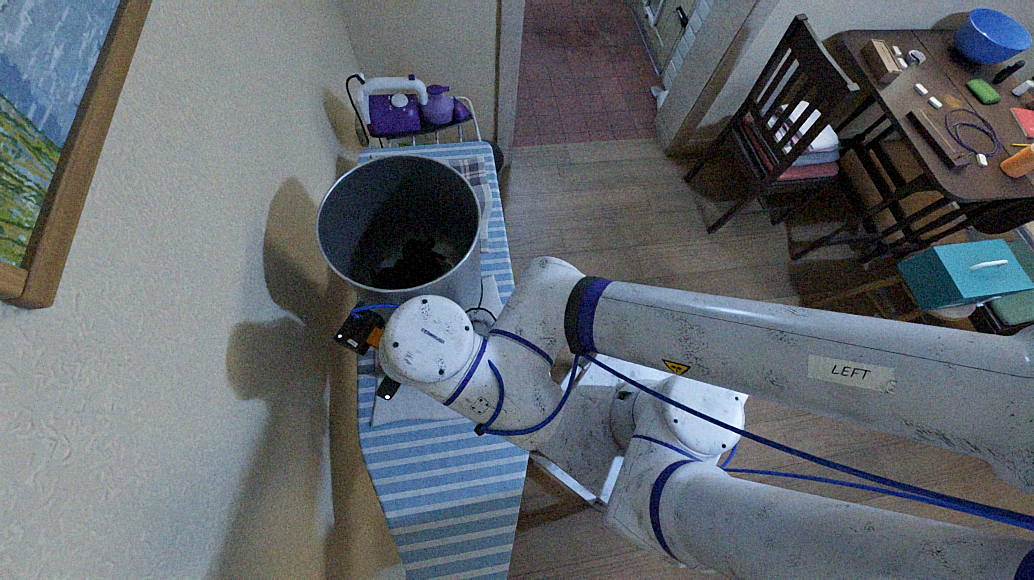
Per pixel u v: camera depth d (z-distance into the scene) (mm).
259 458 556
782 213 2158
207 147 517
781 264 2028
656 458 687
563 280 509
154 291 403
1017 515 268
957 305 1372
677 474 600
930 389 278
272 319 639
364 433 764
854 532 353
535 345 490
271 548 557
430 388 455
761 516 442
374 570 998
